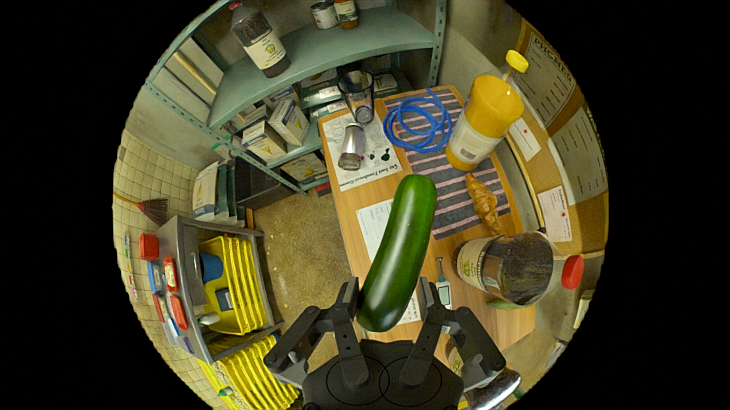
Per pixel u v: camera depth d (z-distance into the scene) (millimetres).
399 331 378
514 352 806
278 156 852
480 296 361
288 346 83
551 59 95
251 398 518
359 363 69
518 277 162
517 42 158
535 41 102
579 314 93
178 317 485
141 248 509
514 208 387
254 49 330
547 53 94
